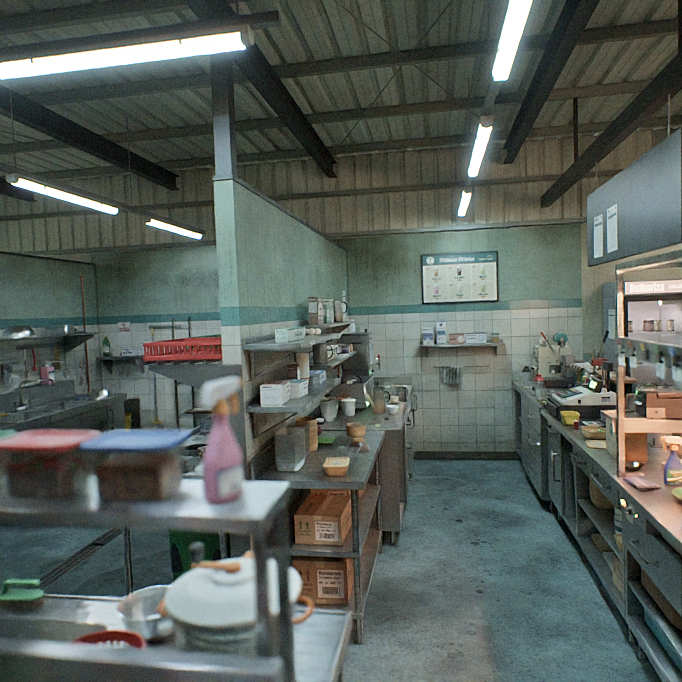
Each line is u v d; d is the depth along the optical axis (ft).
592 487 11.638
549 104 16.359
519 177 19.835
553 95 15.224
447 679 8.557
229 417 9.483
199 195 22.133
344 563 9.745
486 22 11.678
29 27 10.527
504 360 20.309
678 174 8.839
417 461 20.800
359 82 14.270
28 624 5.562
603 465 9.464
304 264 14.229
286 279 12.455
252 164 21.607
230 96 9.308
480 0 10.651
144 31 7.154
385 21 11.387
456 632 9.783
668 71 8.949
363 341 17.958
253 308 10.135
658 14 11.422
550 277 19.862
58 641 5.515
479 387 20.520
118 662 3.112
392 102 15.735
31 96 14.237
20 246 23.576
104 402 19.491
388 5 10.885
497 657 9.046
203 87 13.585
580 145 19.587
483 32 12.101
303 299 14.015
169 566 12.798
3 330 17.951
